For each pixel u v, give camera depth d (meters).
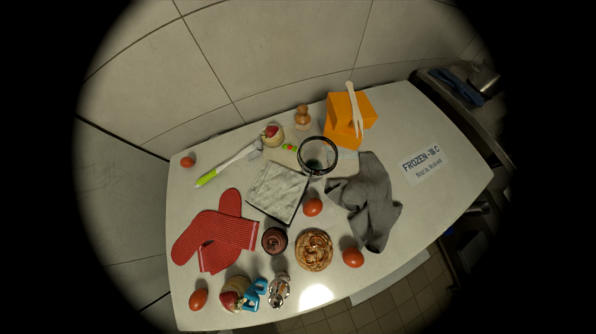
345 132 0.293
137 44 0.190
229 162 0.358
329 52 0.413
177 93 0.343
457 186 0.282
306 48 0.378
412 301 0.633
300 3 0.257
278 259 0.262
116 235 0.239
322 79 0.517
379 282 0.223
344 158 0.362
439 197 0.279
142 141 0.416
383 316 0.623
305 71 0.458
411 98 0.462
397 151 0.358
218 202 0.335
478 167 0.294
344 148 0.371
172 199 0.347
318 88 0.557
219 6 0.210
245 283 0.225
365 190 0.292
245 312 0.207
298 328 0.654
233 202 0.327
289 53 0.377
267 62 0.380
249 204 0.323
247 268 0.255
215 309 0.209
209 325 0.189
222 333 0.326
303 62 0.422
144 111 0.330
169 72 0.282
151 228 0.364
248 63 0.361
